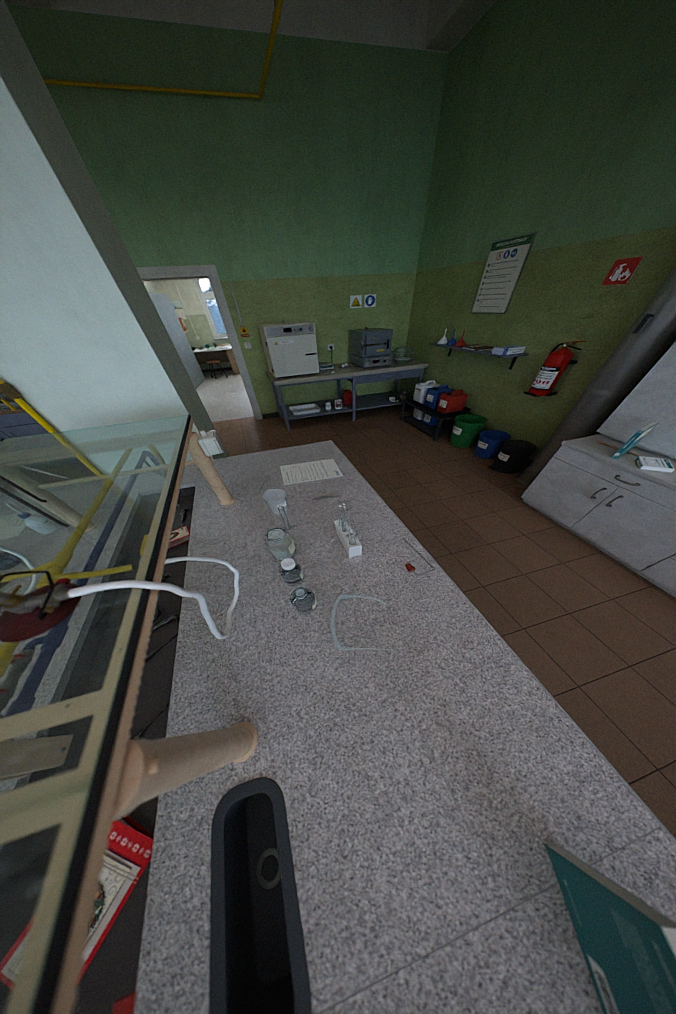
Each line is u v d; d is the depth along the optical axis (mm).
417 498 2354
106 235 1028
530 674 612
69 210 813
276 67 2012
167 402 1310
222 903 396
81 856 197
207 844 442
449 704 575
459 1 1805
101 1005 384
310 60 2026
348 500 1176
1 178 743
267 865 479
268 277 2920
